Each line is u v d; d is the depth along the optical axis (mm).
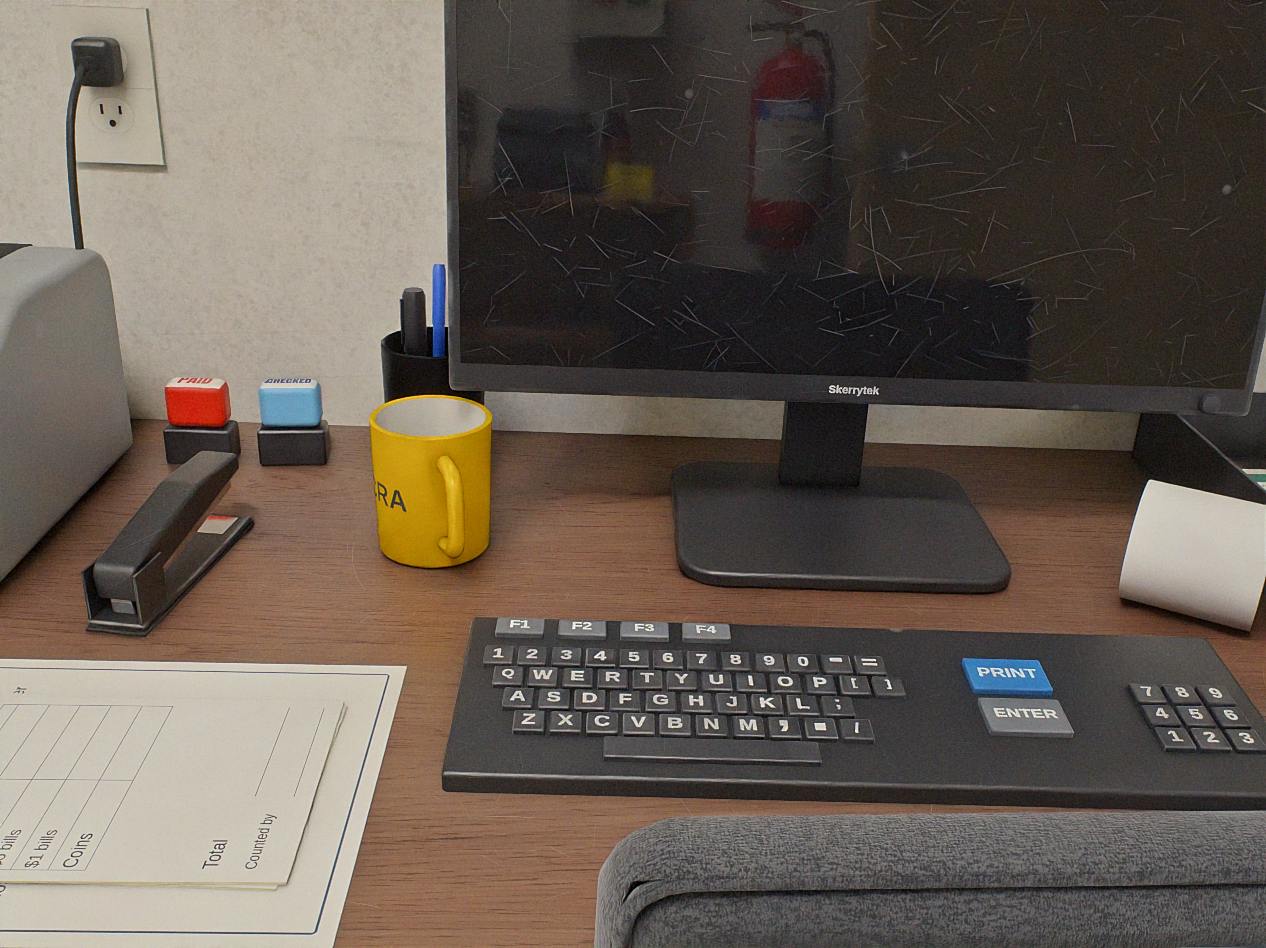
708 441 1044
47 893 534
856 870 362
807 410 917
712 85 754
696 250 788
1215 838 376
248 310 1010
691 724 645
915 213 781
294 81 938
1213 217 784
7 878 539
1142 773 625
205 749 627
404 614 764
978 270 794
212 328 1016
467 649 698
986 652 714
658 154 767
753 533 859
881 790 611
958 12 741
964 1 739
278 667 703
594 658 688
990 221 783
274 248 990
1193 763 633
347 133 954
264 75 936
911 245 788
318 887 544
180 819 578
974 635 729
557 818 594
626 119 760
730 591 806
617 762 617
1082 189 777
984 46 748
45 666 694
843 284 796
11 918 520
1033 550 879
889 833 372
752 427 1056
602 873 378
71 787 596
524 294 796
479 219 779
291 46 928
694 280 794
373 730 651
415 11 919
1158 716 661
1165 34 747
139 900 533
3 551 763
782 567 814
